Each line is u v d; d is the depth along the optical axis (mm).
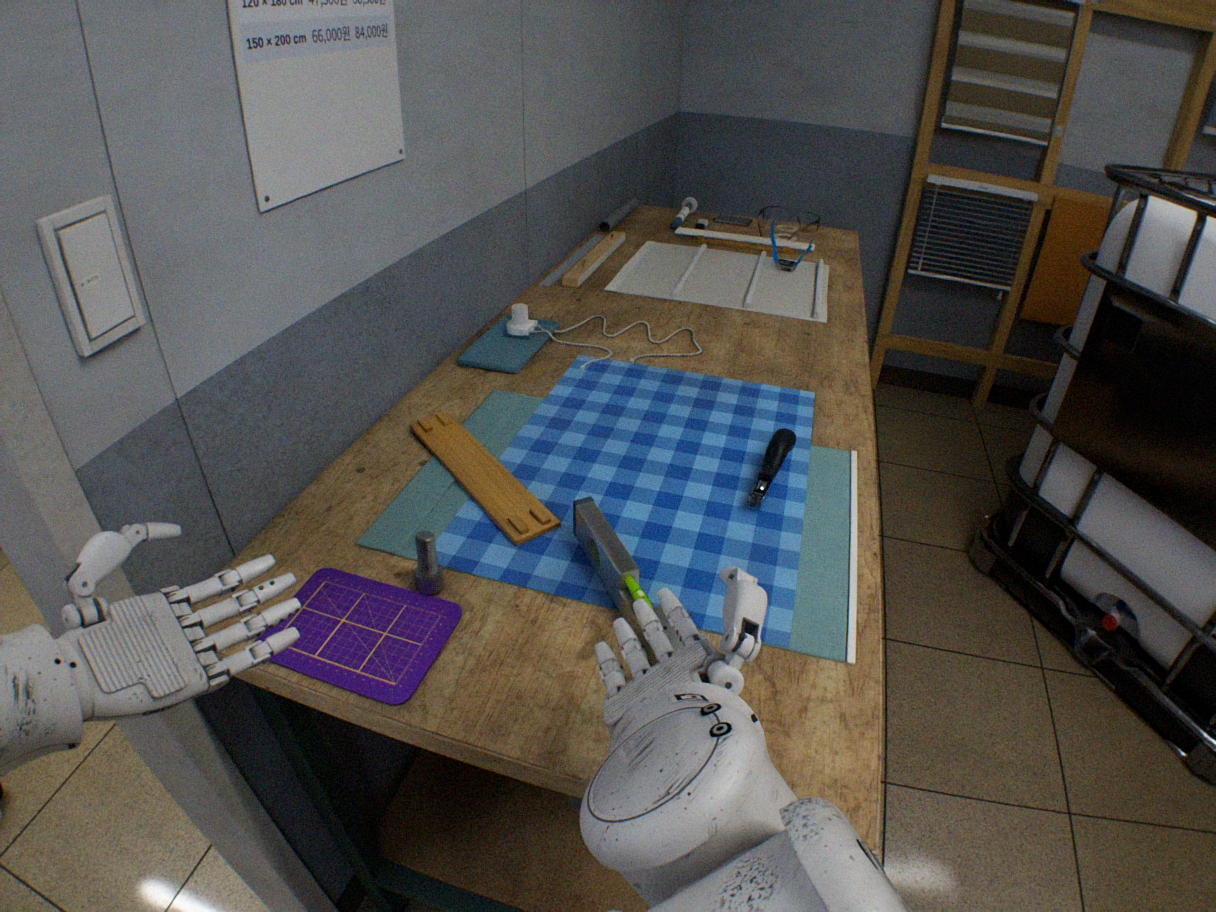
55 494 491
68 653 339
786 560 743
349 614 662
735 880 181
